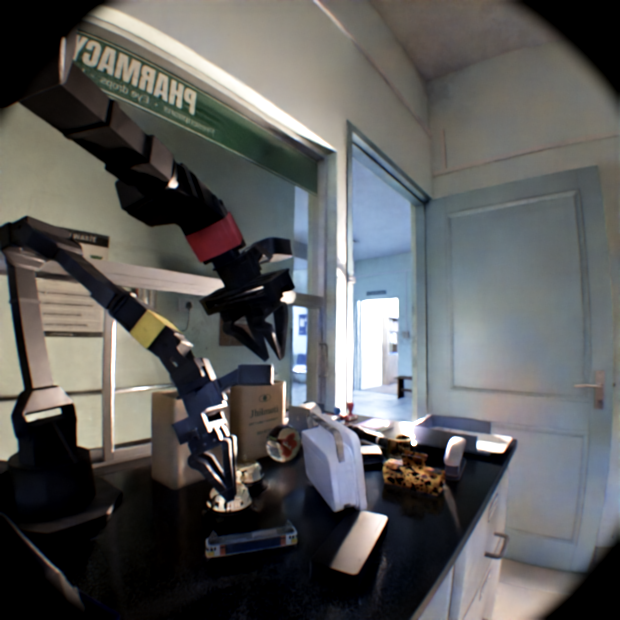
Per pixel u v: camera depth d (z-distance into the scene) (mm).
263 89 966
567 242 1542
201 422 359
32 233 432
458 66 2022
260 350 467
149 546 390
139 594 300
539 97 1734
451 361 1897
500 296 1748
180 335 449
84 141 222
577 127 1608
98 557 352
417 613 299
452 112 2080
